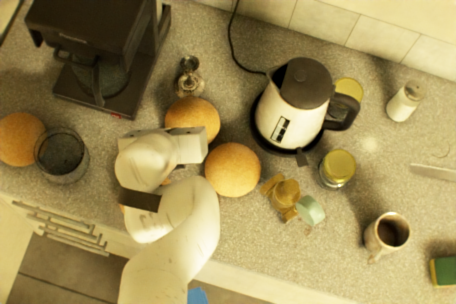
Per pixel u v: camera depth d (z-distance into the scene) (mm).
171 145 906
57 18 1052
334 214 1322
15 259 2028
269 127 1283
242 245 1280
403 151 1388
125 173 824
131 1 1077
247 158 1278
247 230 1292
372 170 1365
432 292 1282
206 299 2110
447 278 1263
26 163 1266
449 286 1283
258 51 1441
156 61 1401
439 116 1428
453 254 1316
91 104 1323
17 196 1270
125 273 715
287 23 1445
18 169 1289
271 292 1773
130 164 820
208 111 1308
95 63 1100
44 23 1046
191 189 827
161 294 663
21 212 1754
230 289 1980
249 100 1395
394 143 1393
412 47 1383
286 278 1265
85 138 1328
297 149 1322
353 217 1323
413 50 1393
